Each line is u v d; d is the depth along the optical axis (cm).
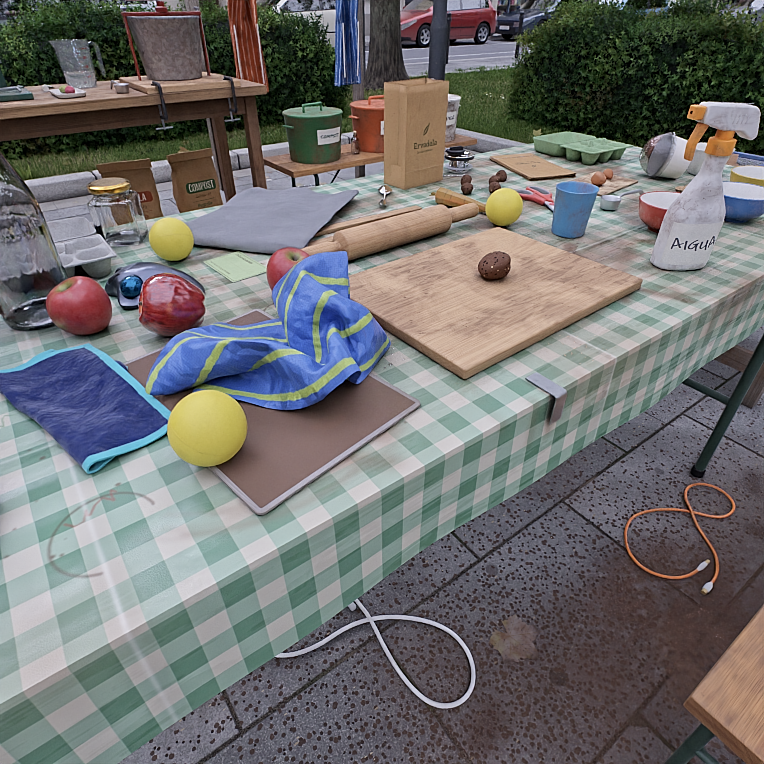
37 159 380.4
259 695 96.6
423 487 47.0
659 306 69.0
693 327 69.1
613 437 153.6
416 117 105.2
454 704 94.3
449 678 99.0
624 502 133.6
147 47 179.1
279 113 472.9
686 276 76.5
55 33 356.6
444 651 103.1
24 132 164.6
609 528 127.0
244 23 220.9
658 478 140.3
